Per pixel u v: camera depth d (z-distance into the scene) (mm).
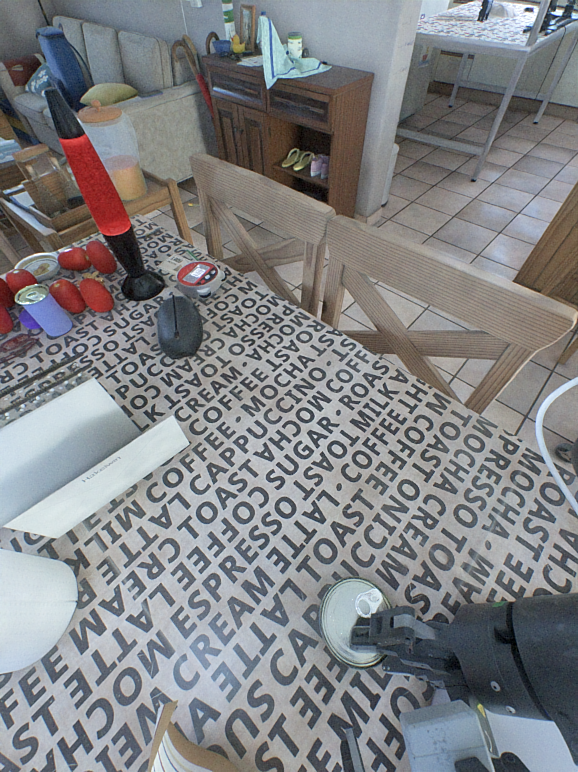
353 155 1942
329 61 1826
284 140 2095
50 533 453
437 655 299
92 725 368
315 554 459
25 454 419
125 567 454
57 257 809
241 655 398
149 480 524
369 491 507
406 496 502
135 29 2615
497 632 271
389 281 675
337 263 734
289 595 432
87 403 430
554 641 238
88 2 2772
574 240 1592
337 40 1741
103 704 377
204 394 616
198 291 754
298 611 422
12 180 2059
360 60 1726
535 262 1754
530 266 1781
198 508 498
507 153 2989
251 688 381
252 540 471
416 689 378
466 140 3176
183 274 776
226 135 2211
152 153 2319
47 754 355
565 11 2536
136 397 615
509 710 255
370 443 553
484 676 263
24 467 433
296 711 370
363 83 1682
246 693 379
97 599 434
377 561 452
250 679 386
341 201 2102
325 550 462
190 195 2665
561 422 1436
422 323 1794
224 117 2130
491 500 496
